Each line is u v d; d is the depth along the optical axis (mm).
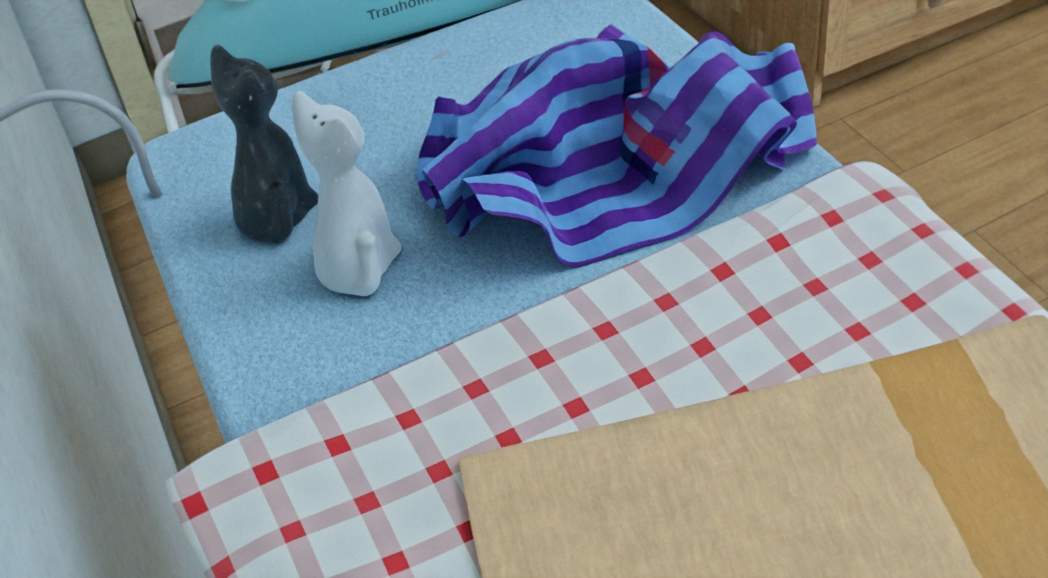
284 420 539
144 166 663
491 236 626
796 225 599
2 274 767
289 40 776
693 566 462
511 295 593
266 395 560
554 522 484
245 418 551
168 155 710
